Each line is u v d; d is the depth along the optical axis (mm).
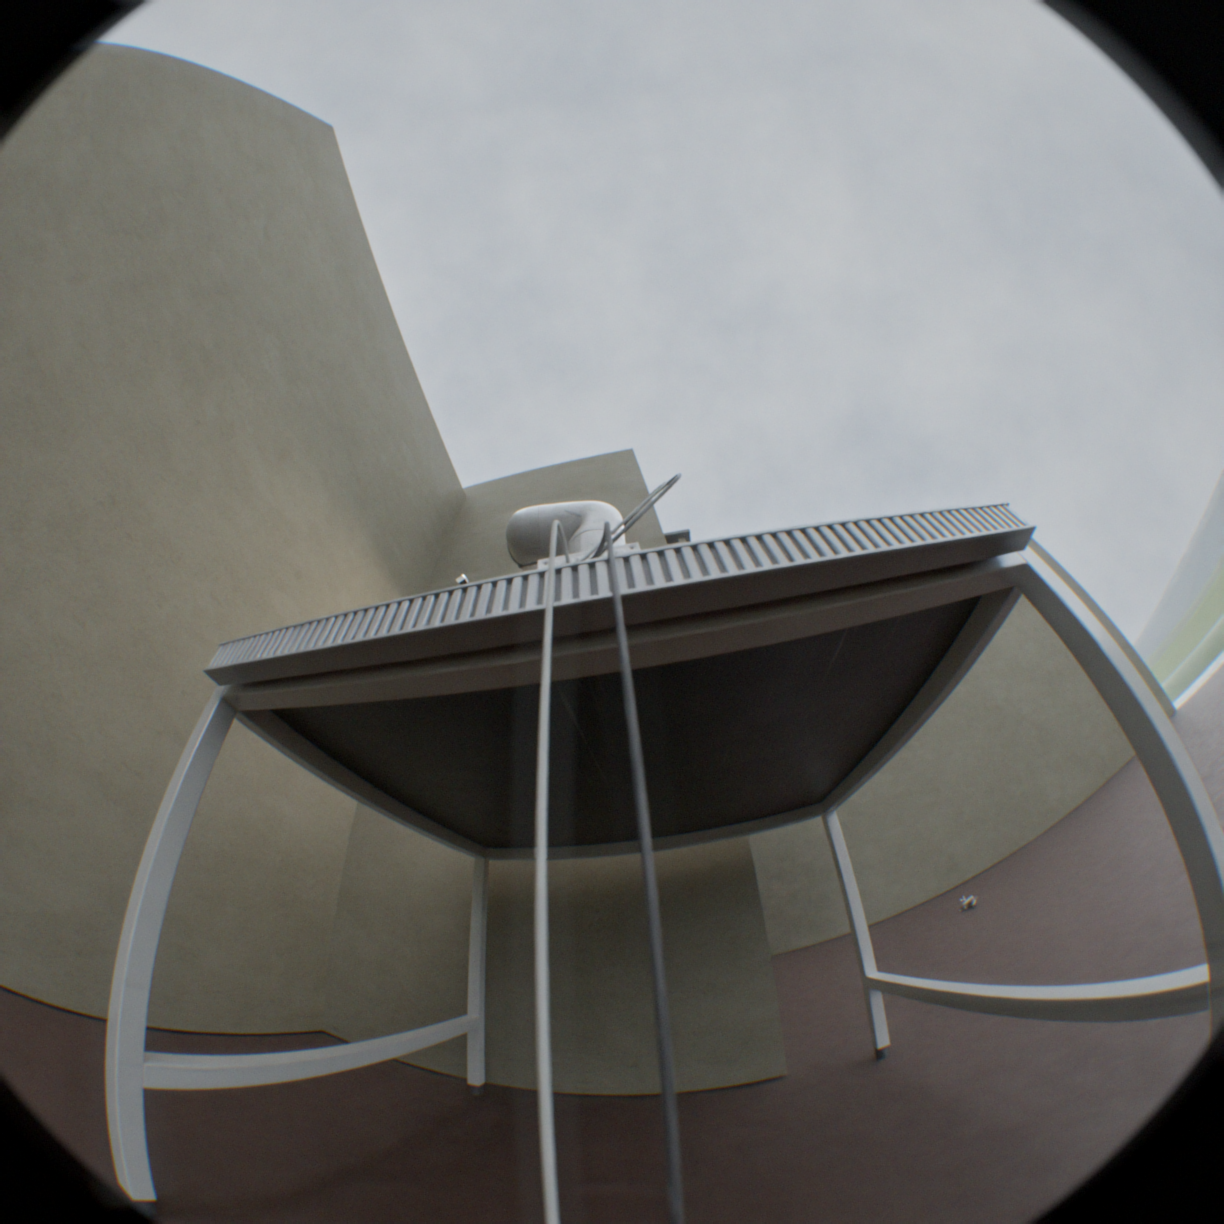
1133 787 773
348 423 1400
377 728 416
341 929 792
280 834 766
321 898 808
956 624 334
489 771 502
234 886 552
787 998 950
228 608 779
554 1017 604
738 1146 201
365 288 1442
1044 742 2146
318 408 1195
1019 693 2610
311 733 435
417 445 2056
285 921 646
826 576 242
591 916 794
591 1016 598
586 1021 589
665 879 833
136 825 370
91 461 350
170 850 194
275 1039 379
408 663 298
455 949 755
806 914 2108
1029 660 2787
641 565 266
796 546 253
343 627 287
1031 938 410
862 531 251
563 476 2620
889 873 2093
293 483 1075
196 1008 267
